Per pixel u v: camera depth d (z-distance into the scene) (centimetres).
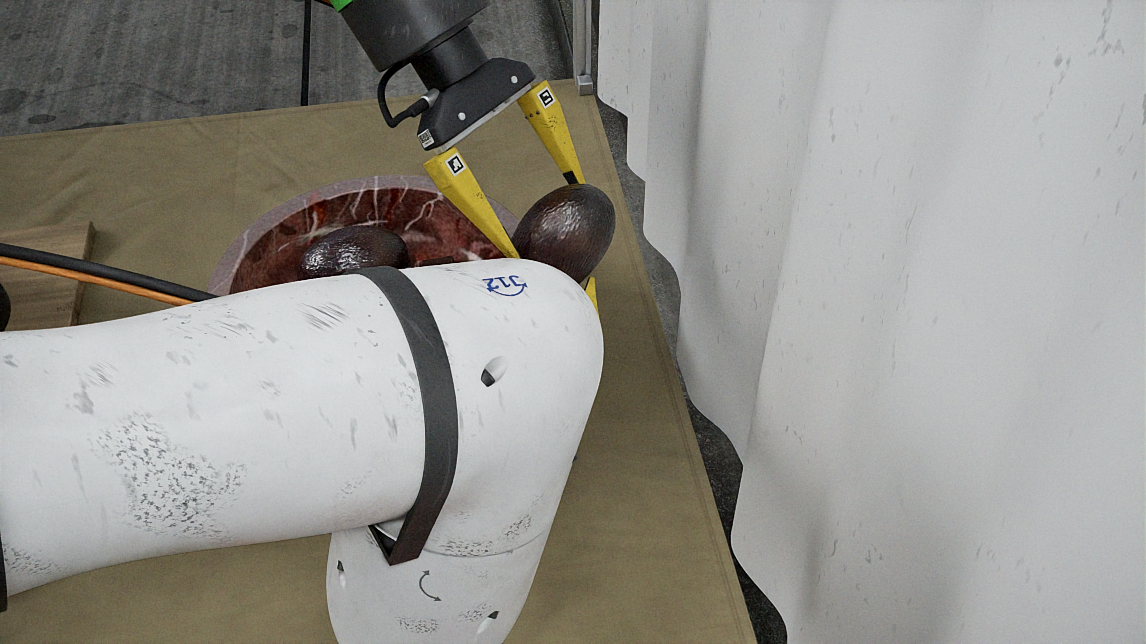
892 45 51.8
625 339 107.8
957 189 46.3
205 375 37.3
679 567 90.4
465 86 79.0
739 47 74.8
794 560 81.3
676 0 93.9
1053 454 41.3
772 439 77.2
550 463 45.8
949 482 54.0
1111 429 37.1
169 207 122.2
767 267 81.1
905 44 50.9
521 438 43.6
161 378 36.8
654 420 100.9
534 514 47.6
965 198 45.9
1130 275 35.7
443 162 78.1
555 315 44.8
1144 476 36.1
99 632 87.0
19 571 34.9
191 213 121.5
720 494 173.1
